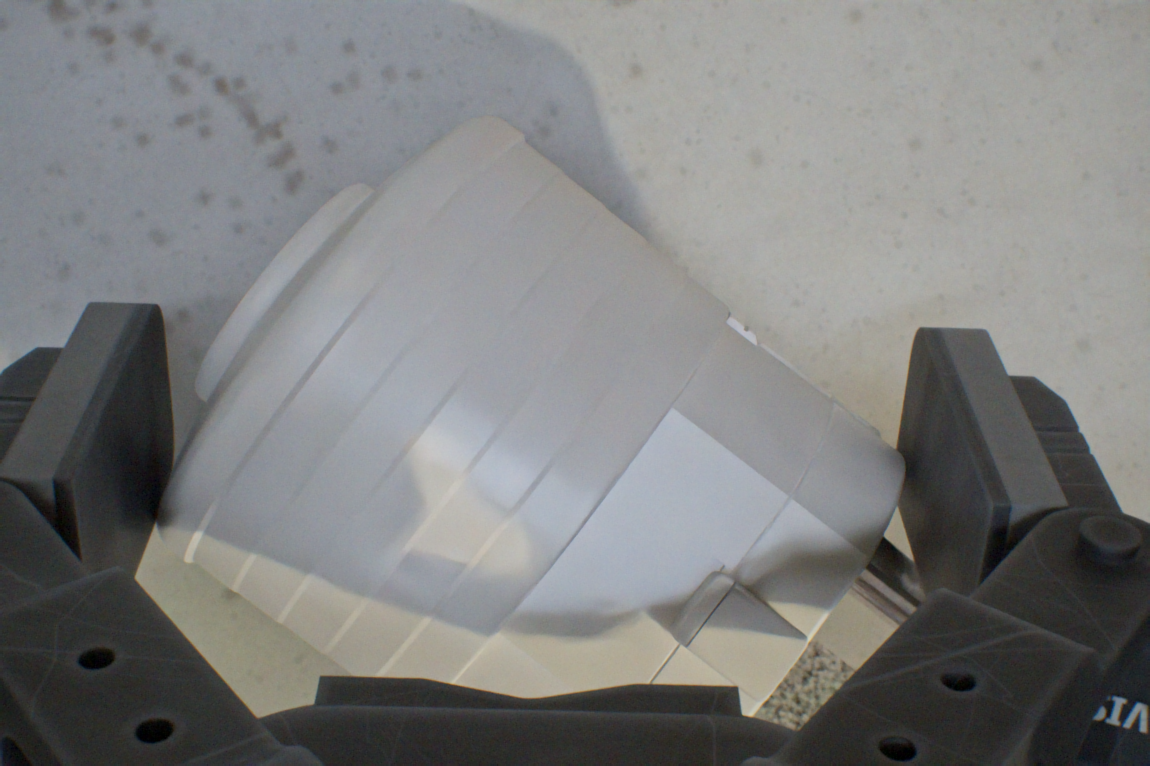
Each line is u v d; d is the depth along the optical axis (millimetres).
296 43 223
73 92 221
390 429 161
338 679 127
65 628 120
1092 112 225
